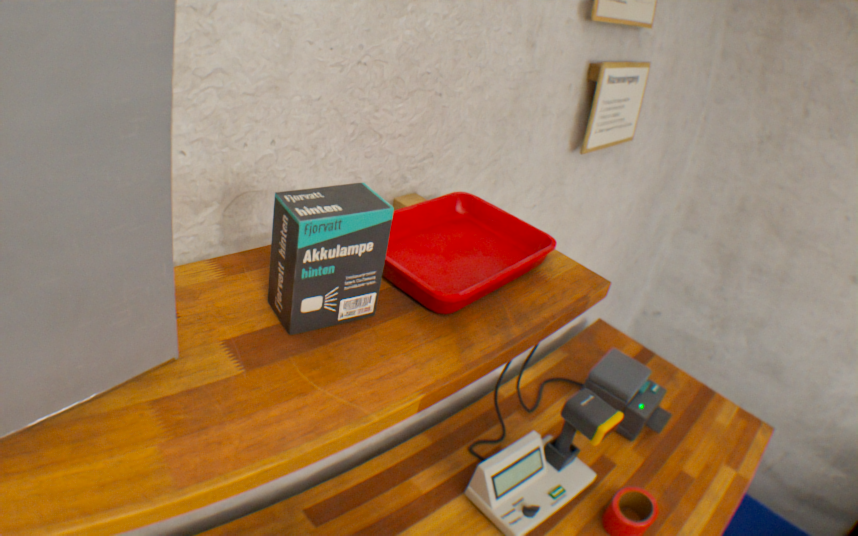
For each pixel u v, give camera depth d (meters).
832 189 1.128
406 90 0.695
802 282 1.224
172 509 0.300
